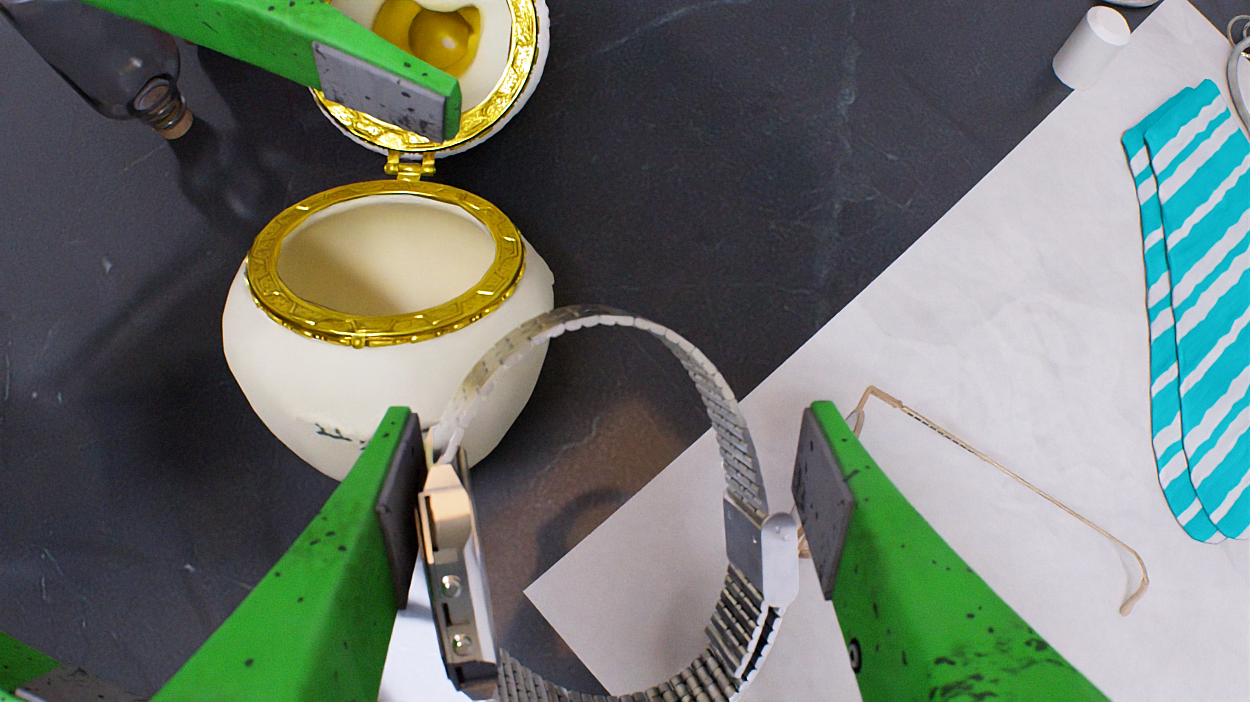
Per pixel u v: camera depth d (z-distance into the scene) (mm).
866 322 267
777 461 253
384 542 97
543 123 287
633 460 253
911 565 84
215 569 240
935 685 70
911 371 262
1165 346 265
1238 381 259
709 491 250
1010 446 256
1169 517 249
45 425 251
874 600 88
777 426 256
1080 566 244
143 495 246
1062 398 261
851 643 95
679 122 288
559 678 234
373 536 93
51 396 254
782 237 276
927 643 74
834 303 269
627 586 242
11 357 258
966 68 299
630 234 275
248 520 245
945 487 251
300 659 71
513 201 278
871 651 88
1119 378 263
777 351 264
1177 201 279
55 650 230
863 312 268
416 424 113
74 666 105
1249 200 277
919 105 293
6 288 266
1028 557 245
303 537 87
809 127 289
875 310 268
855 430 216
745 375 261
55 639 231
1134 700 231
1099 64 280
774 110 290
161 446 251
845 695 233
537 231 275
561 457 253
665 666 235
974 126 291
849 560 97
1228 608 239
